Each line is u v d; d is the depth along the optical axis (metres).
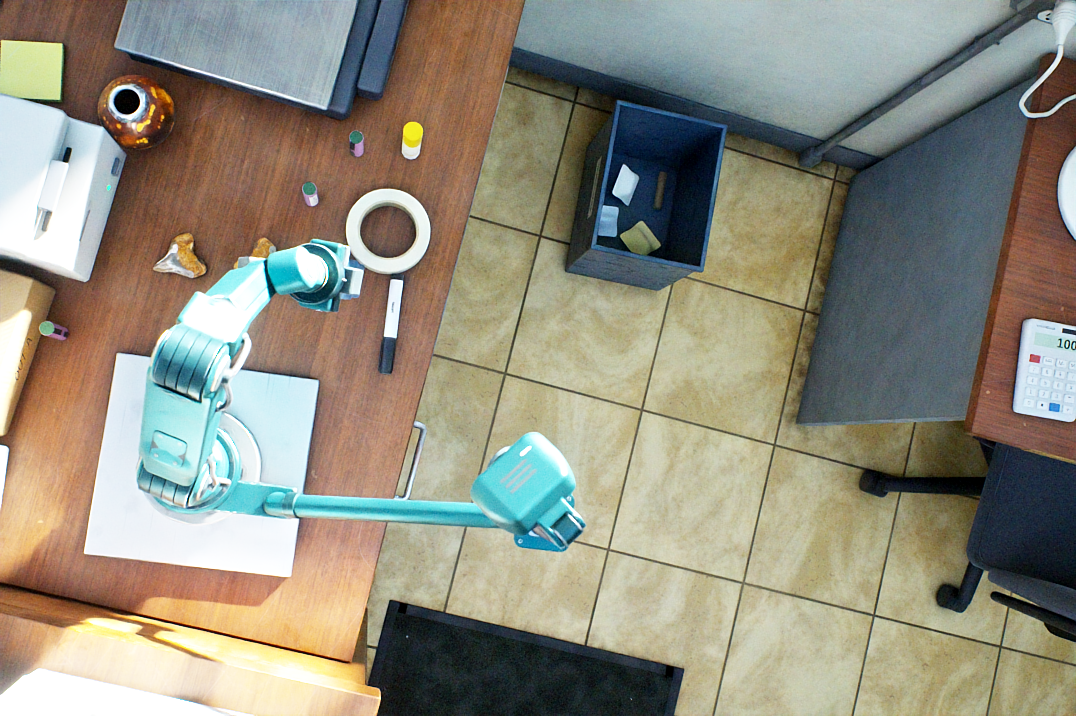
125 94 1.440
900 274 2.074
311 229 1.480
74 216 1.316
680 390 2.364
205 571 1.428
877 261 2.193
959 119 2.001
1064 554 1.967
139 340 1.437
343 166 1.492
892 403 1.966
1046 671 2.441
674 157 2.327
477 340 2.308
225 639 1.408
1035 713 2.430
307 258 1.195
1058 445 1.682
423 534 2.262
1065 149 1.720
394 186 1.500
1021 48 1.751
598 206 2.048
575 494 2.315
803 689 2.356
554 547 1.155
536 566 2.292
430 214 1.505
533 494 1.009
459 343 2.302
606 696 2.288
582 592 2.302
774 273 2.415
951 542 2.430
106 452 1.406
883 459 2.421
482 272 2.320
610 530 2.320
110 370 1.429
